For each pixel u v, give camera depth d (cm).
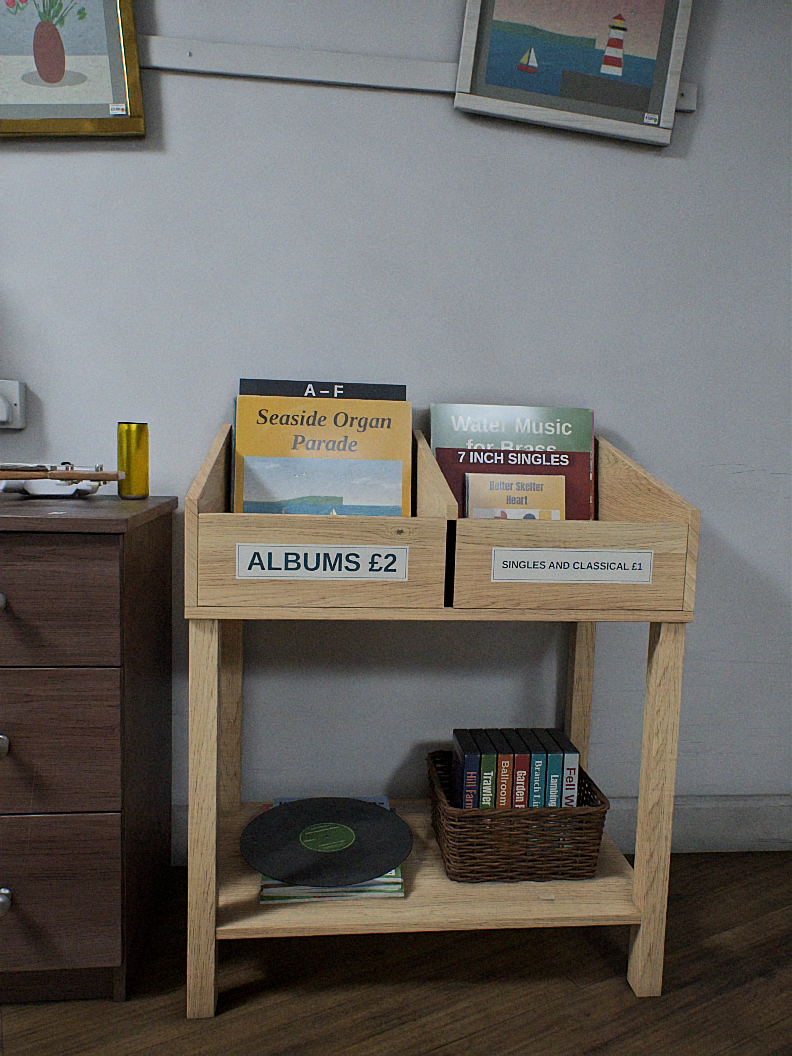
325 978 123.4
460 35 143.7
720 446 157.8
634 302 152.6
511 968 127.1
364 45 142.1
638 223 151.0
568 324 151.7
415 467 142.7
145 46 137.2
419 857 134.0
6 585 106.7
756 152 151.9
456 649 156.6
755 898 149.4
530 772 131.1
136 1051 108.0
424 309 148.5
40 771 110.0
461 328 149.6
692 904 146.7
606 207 150.0
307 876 122.0
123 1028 112.0
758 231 153.7
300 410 137.8
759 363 156.7
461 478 144.9
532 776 131.1
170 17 138.2
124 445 133.1
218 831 113.8
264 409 137.1
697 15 147.8
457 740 135.4
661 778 117.8
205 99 140.3
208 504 115.3
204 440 146.8
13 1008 115.3
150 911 134.0
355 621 153.8
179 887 146.7
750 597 162.1
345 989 121.0
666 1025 115.9
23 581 106.8
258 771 155.1
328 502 137.2
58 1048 108.2
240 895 121.4
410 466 139.2
